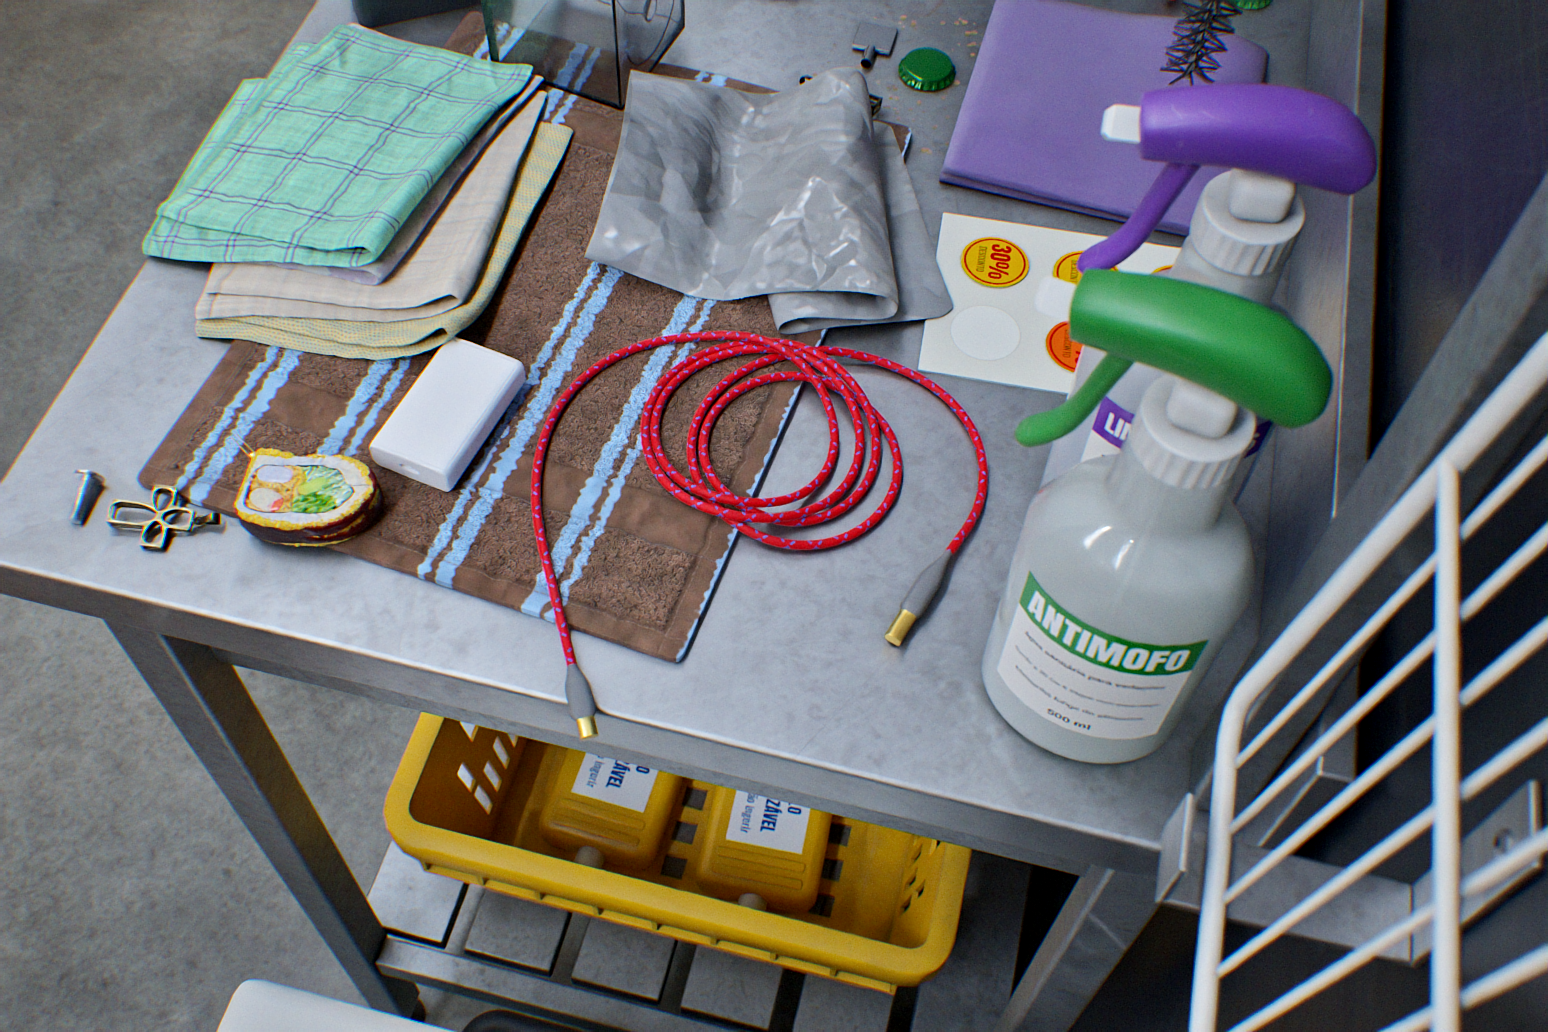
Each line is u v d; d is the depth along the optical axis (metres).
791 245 0.717
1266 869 0.404
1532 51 0.513
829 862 1.411
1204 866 0.440
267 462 0.645
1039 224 0.766
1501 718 0.410
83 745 1.453
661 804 1.187
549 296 0.724
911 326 0.726
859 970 1.001
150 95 1.951
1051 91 0.803
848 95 0.750
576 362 0.702
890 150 0.782
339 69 0.800
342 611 0.631
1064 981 0.791
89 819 1.412
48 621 1.525
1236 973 0.624
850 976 1.029
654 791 1.192
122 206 1.842
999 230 0.761
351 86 0.788
